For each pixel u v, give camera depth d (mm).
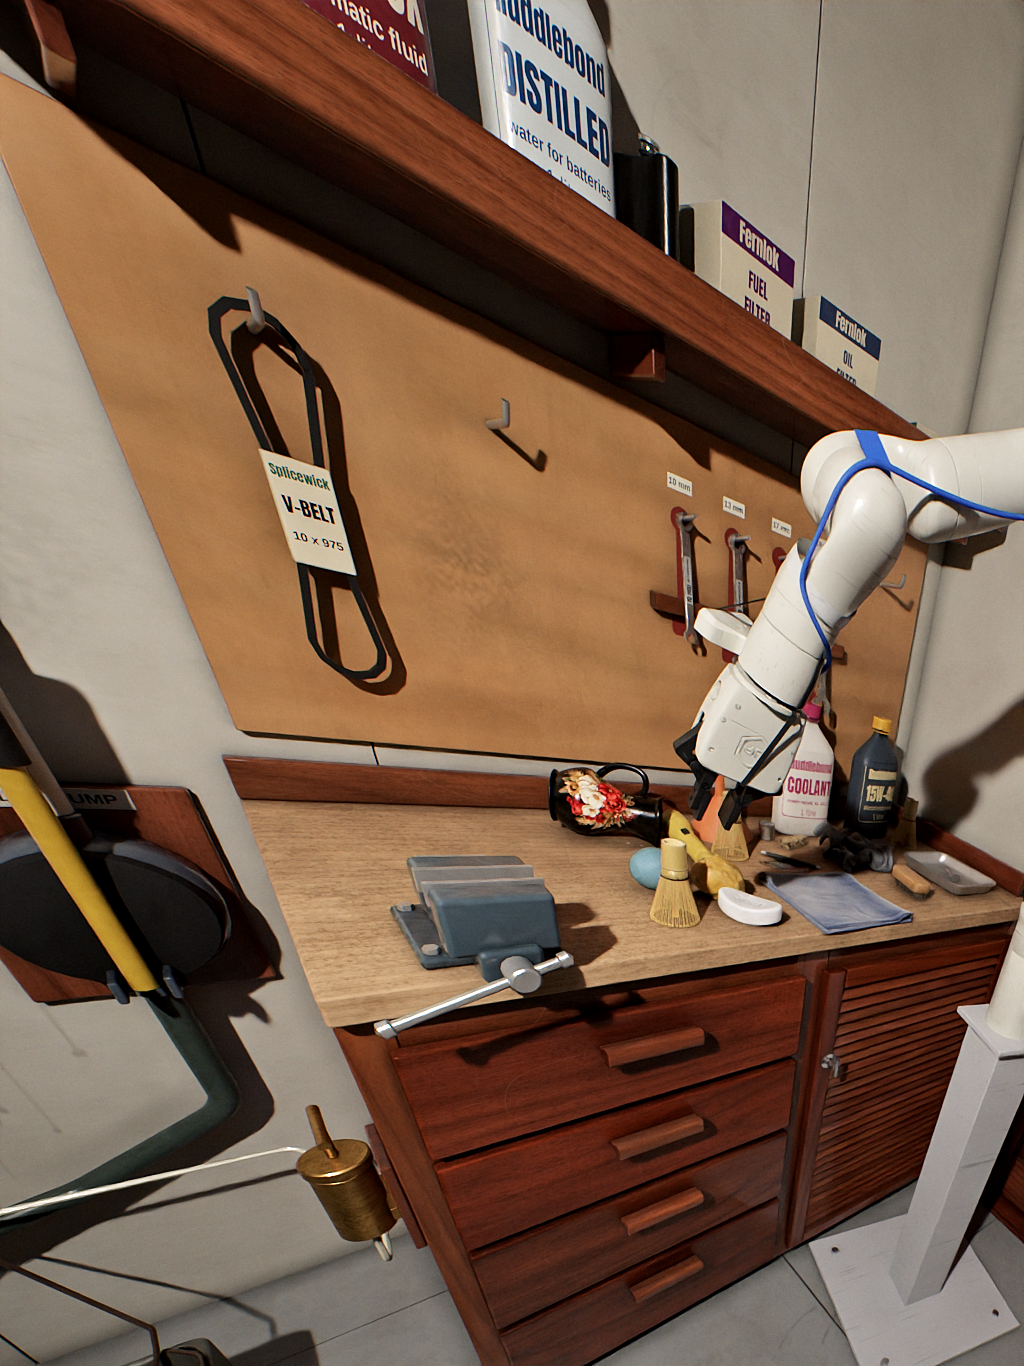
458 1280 800
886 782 1281
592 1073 742
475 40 541
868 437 502
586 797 879
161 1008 762
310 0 470
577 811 881
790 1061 1006
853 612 571
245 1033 881
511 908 545
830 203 822
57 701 626
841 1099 1176
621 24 635
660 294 640
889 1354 1297
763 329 713
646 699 989
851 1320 1336
